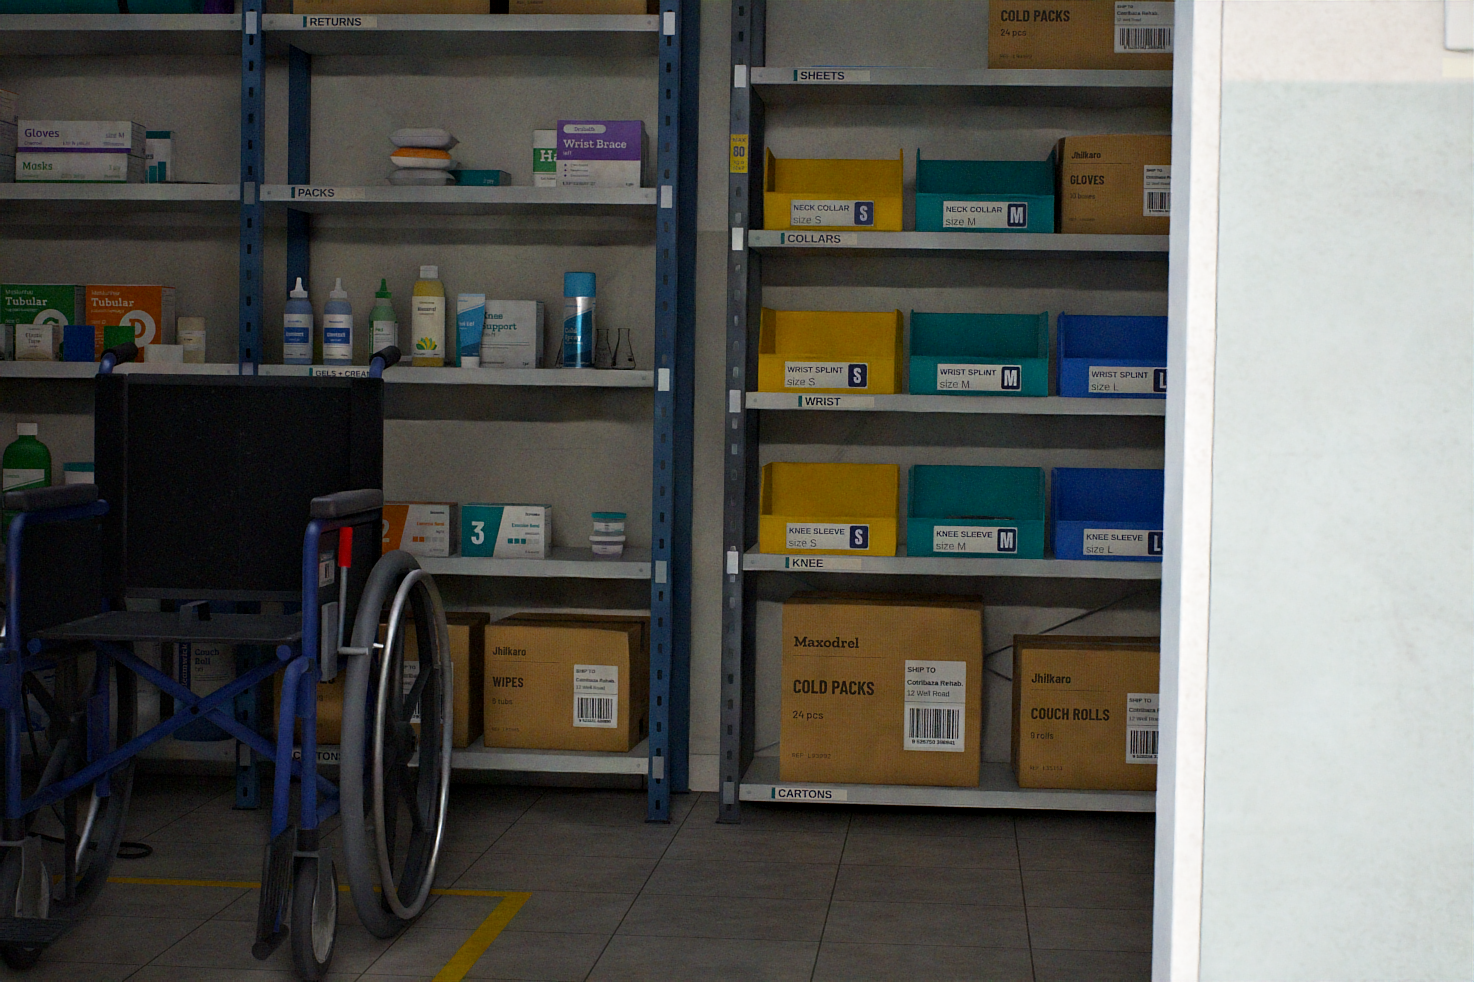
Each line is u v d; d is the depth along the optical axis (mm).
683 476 5486
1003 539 5110
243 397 4114
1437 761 1631
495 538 5193
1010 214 5083
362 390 4075
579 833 5019
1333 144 1621
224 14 5158
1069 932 4180
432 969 3849
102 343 5440
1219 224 1629
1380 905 1638
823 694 5174
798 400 5111
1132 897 4473
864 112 5472
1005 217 5083
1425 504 1625
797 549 5144
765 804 5398
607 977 3817
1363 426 1626
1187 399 1636
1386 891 1638
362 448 4079
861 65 5468
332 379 4100
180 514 4131
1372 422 1626
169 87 5599
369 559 4066
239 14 5156
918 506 5460
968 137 5455
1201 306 1633
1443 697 1629
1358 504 1629
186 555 4133
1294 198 1624
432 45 5363
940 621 5143
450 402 5575
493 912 4264
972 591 5496
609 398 5545
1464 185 1615
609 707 5214
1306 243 1625
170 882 4463
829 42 5472
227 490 4123
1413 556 1627
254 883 4469
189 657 5258
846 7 5466
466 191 5131
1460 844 1632
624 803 5382
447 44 5343
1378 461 1627
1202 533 1639
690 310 5470
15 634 3733
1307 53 1620
